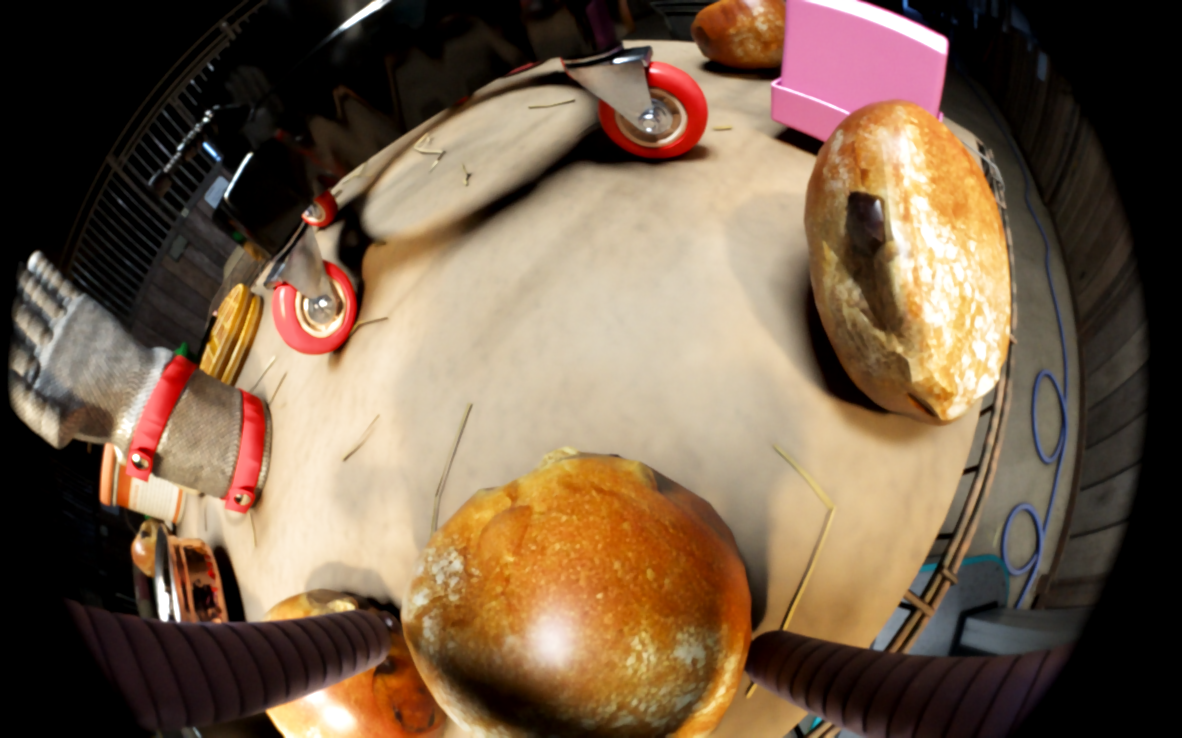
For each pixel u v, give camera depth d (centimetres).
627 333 14.3
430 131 35.1
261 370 24.7
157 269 120.3
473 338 16.7
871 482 8.9
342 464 16.2
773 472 10.4
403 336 18.6
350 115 10.8
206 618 10.2
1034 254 56.9
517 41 11.7
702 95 14.1
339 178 13.5
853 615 7.2
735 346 12.6
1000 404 8.2
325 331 18.4
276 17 5.0
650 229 16.4
